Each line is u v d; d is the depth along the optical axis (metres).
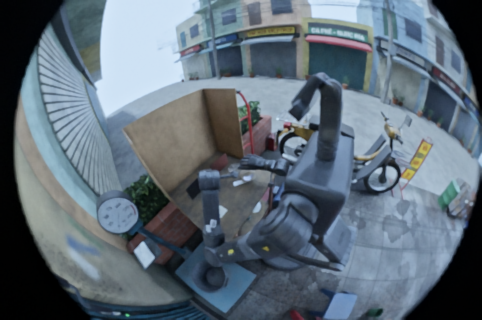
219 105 0.810
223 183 0.843
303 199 0.276
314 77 0.228
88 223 0.319
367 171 1.065
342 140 0.385
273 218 0.259
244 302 0.590
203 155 0.988
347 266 0.674
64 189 0.231
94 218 0.420
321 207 0.270
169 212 0.880
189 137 0.833
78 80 1.044
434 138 1.638
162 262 0.809
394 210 0.907
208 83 8.524
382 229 0.811
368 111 3.335
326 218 0.279
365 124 2.657
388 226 0.797
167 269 0.793
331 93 0.234
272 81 6.972
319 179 0.284
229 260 0.325
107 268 0.202
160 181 0.705
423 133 2.005
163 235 0.823
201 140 0.932
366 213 1.054
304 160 0.351
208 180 0.411
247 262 0.921
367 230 0.890
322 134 0.308
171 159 0.750
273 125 2.856
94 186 0.671
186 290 0.632
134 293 0.203
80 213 0.292
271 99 4.297
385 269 0.423
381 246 0.663
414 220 0.617
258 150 1.985
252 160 0.723
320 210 0.277
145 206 0.797
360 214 1.073
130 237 0.631
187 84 10.116
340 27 4.254
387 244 0.639
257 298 0.619
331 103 0.246
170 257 0.902
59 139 0.296
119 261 0.342
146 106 6.289
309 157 0.357
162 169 0.705
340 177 0.269
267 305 0.550
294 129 1.410
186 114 0.764
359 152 1.898
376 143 1.085
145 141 0.577
